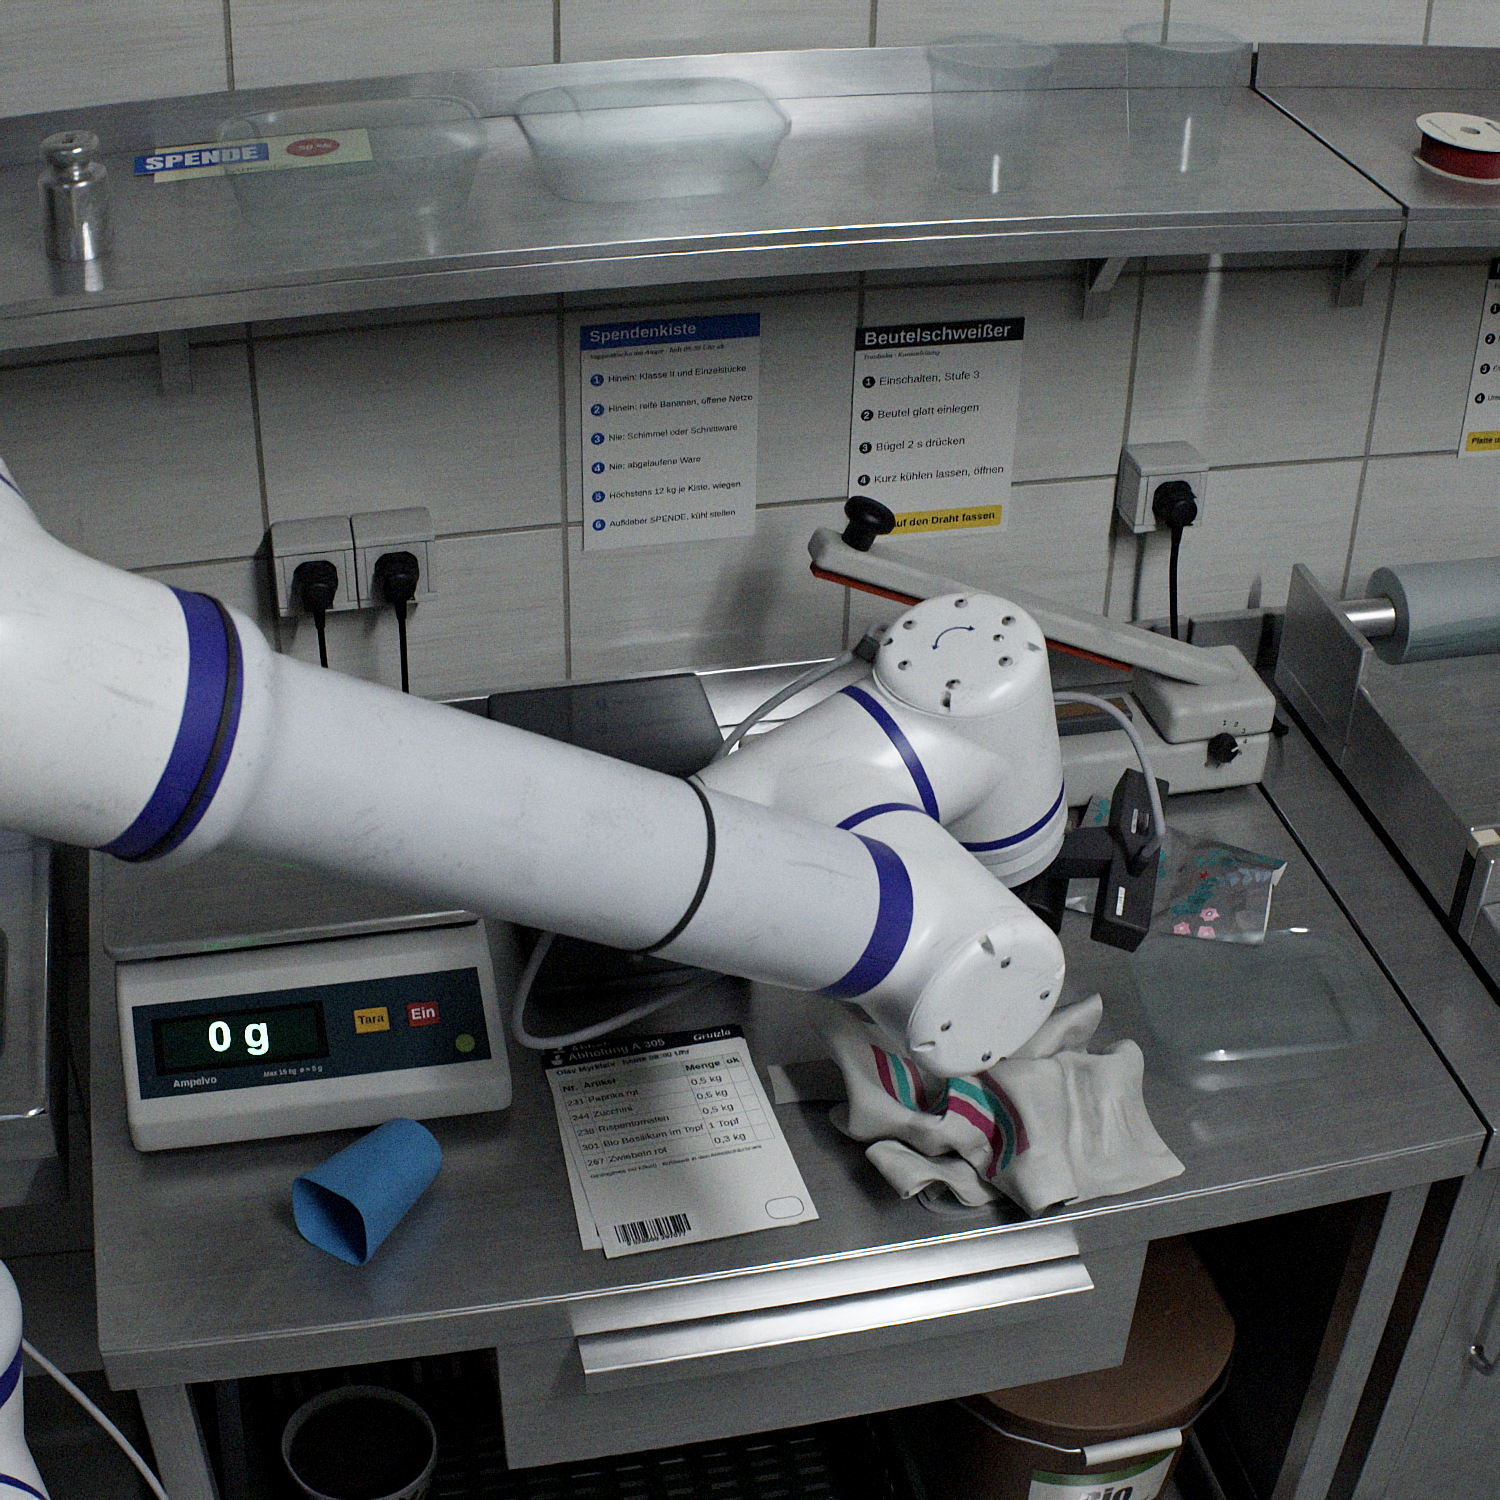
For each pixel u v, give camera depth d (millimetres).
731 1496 2146
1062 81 1759
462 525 1900
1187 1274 2038
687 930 1068
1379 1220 1697
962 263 1528
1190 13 1774
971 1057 1188
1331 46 1788
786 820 1119
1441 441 2075
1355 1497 1924
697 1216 1534
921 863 1184
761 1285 1511
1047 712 1316
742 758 1289
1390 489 2093
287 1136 1591
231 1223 1517
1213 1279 2035
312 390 1798
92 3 1574
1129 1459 1950
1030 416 1962
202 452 1806
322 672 942
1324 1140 1602
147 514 1825
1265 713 1910
